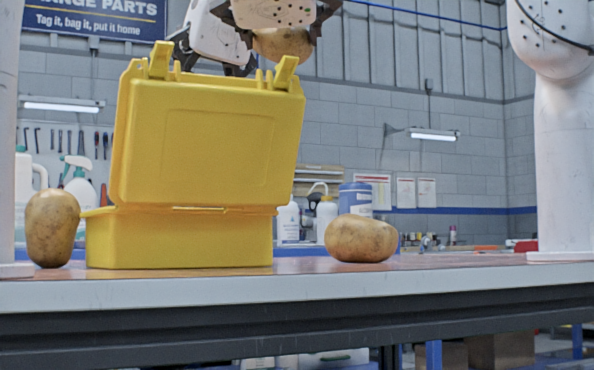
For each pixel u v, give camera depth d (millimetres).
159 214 819
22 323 521
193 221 836
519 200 7788
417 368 3913
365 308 665
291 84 822
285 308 626
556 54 826
